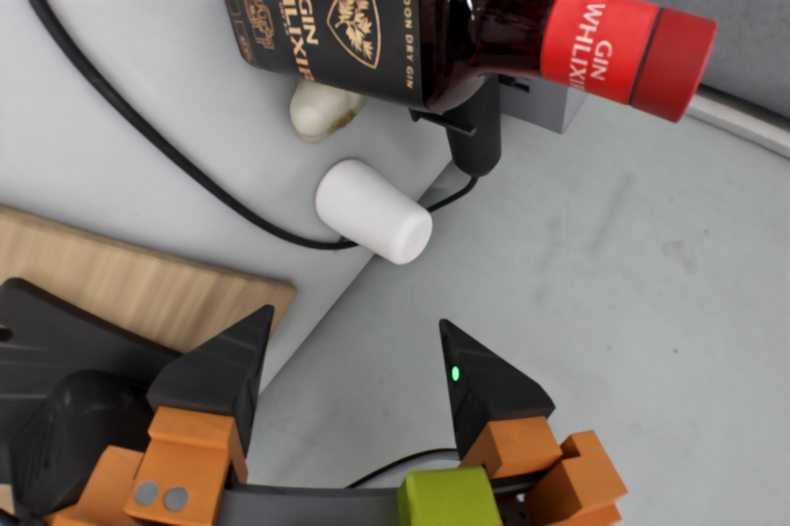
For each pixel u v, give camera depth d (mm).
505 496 90
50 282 107
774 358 176
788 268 200
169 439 68
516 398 98
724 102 299
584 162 324
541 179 330
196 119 143
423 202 362
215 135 155
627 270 257
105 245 124
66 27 86
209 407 75
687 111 305
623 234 273
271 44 114
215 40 133
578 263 275
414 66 75
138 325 150
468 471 72
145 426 131
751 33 222
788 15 184
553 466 93
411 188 319
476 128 176
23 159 91
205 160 156
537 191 325
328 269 278
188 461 66
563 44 54
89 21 91
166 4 110
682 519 152
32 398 106
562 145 343
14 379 97
